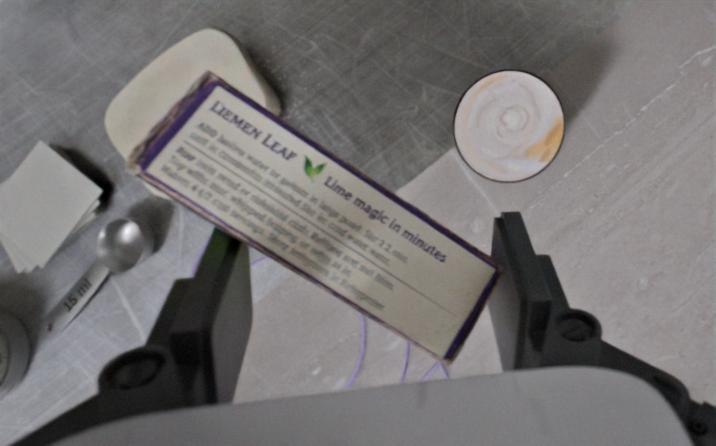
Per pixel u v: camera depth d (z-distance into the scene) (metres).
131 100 0.498
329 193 0.152
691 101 0.494
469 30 0.520
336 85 0.517
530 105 0.420
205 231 0.498
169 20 0.538
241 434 0.091
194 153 0.145
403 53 0.519
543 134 0.416
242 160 0.148
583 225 0.479
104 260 0.484
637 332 0.461
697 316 0.461
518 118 0.418
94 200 0.495
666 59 0.502
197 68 0.500
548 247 0.477
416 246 0.155
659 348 0.458
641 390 0.107
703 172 0.482
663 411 0.105
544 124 0.417
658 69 0.500
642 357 0.457
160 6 0.541
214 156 0.146
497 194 0.487
